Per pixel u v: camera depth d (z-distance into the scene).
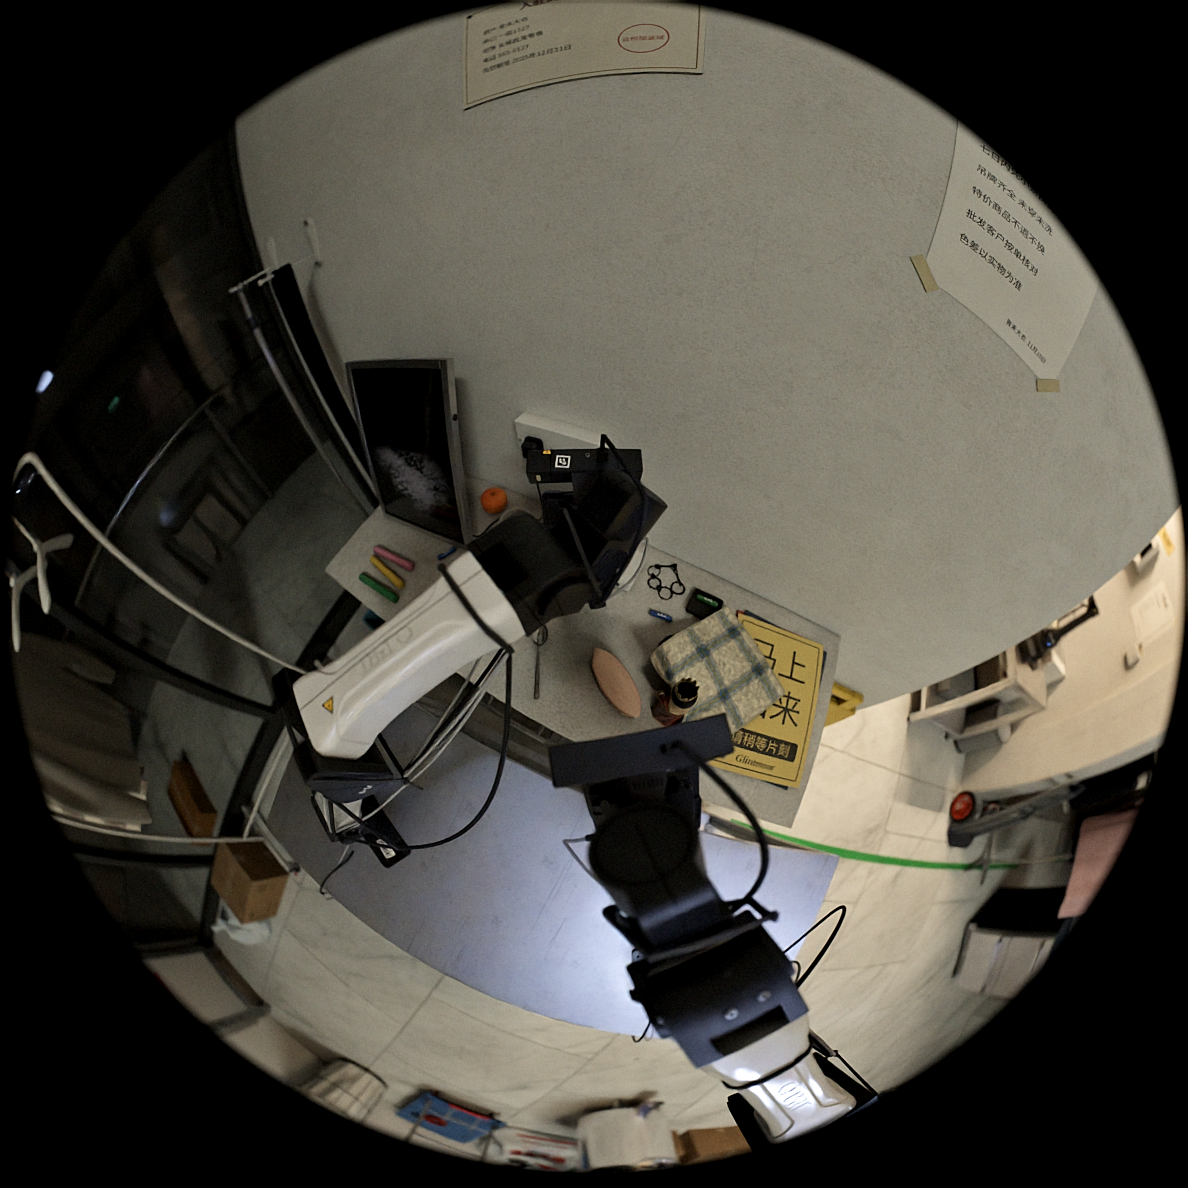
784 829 1.024
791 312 0.242
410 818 0.428
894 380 0.228
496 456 0.707
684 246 0.232
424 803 0.445
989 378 0.137
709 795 0.473
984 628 0.346
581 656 0.592
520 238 0.278
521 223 0.257
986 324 0.098
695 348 0.338
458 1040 0.402
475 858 0.406
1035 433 0.121
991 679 1.077
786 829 1.023
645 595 0.654
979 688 1.163
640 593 0.656
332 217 0.236
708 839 0.430
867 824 0.974
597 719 0.539
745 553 0.589
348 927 0.682
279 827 0.361
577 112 0.100
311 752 0.154
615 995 0.271
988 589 0.301
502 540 0.239
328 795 0.177
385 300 0.420
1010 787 0.577
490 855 0.411
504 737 0.264
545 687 0.563
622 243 0.253
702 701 0.542
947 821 0.860
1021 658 0.597
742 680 0.559
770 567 0.582
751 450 0.419
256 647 0.731
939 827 0.858
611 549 0.281
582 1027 0.536
